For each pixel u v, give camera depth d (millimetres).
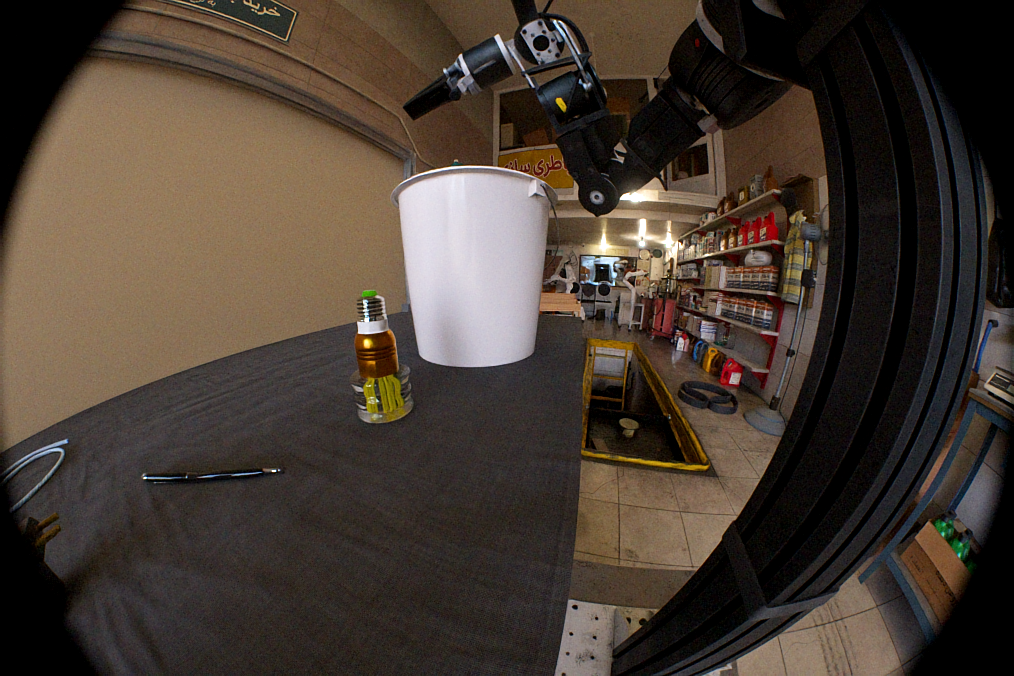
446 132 2202
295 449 160
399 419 217
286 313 544
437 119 2013
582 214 3679
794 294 1241
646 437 1636
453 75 206
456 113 2271
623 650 178
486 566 94
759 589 64
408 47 1329
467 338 337
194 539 64
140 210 155
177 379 258
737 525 104
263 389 258
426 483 145
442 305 325
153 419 143
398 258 958
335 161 577
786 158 1119
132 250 162
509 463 166
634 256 6076
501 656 56
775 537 71
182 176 213
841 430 51
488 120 3001
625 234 4675
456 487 143
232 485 110
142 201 152
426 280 321
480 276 307
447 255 297
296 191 492
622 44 1696
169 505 72
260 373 311
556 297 4376
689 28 82
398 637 60
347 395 259
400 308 1015
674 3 867
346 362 372
